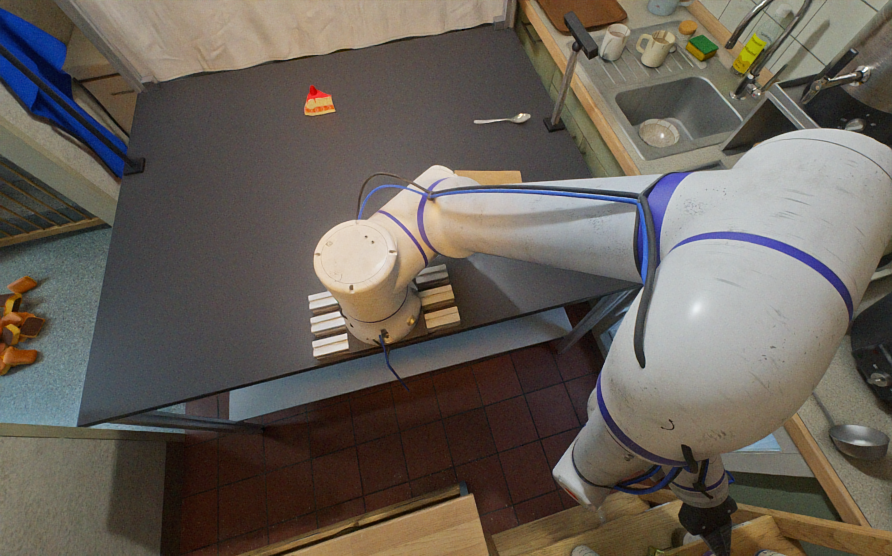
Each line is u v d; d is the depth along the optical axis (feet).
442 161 3.952
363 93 4.443
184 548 4.804
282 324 3.177
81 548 3.624
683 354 0.738
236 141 4.131
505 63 4.642
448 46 4.811
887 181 0.855
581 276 3.329
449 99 4.372
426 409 5.504
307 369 3.032
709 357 0.711
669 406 0.769
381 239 2.270
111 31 4.049
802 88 3.155
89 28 3.831
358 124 4.216
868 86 2.566
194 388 2.953
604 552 3.493
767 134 3.720
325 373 5.018
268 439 5.359
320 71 4.634
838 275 0.753
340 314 2.804
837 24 3.407
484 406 5.509
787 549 2.583
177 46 4.353
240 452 5.290
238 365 3.028
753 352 0.689
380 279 2.158
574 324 6.042
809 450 2.597
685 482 2.087
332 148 4.061
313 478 5.131
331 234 2.292
